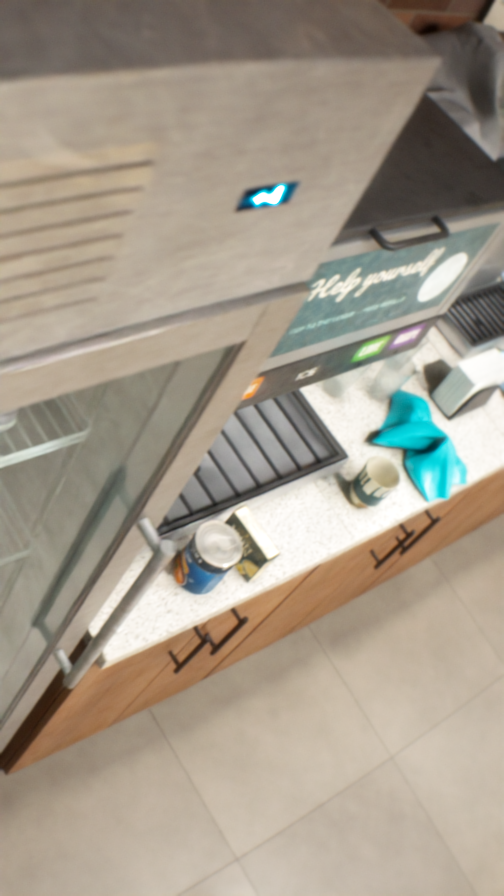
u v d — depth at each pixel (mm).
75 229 623
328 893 2248
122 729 2403
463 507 2373
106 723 2212
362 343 1469
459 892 2315
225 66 558
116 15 560
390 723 2589
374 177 1231
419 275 1358
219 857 2251
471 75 1760
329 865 2295
